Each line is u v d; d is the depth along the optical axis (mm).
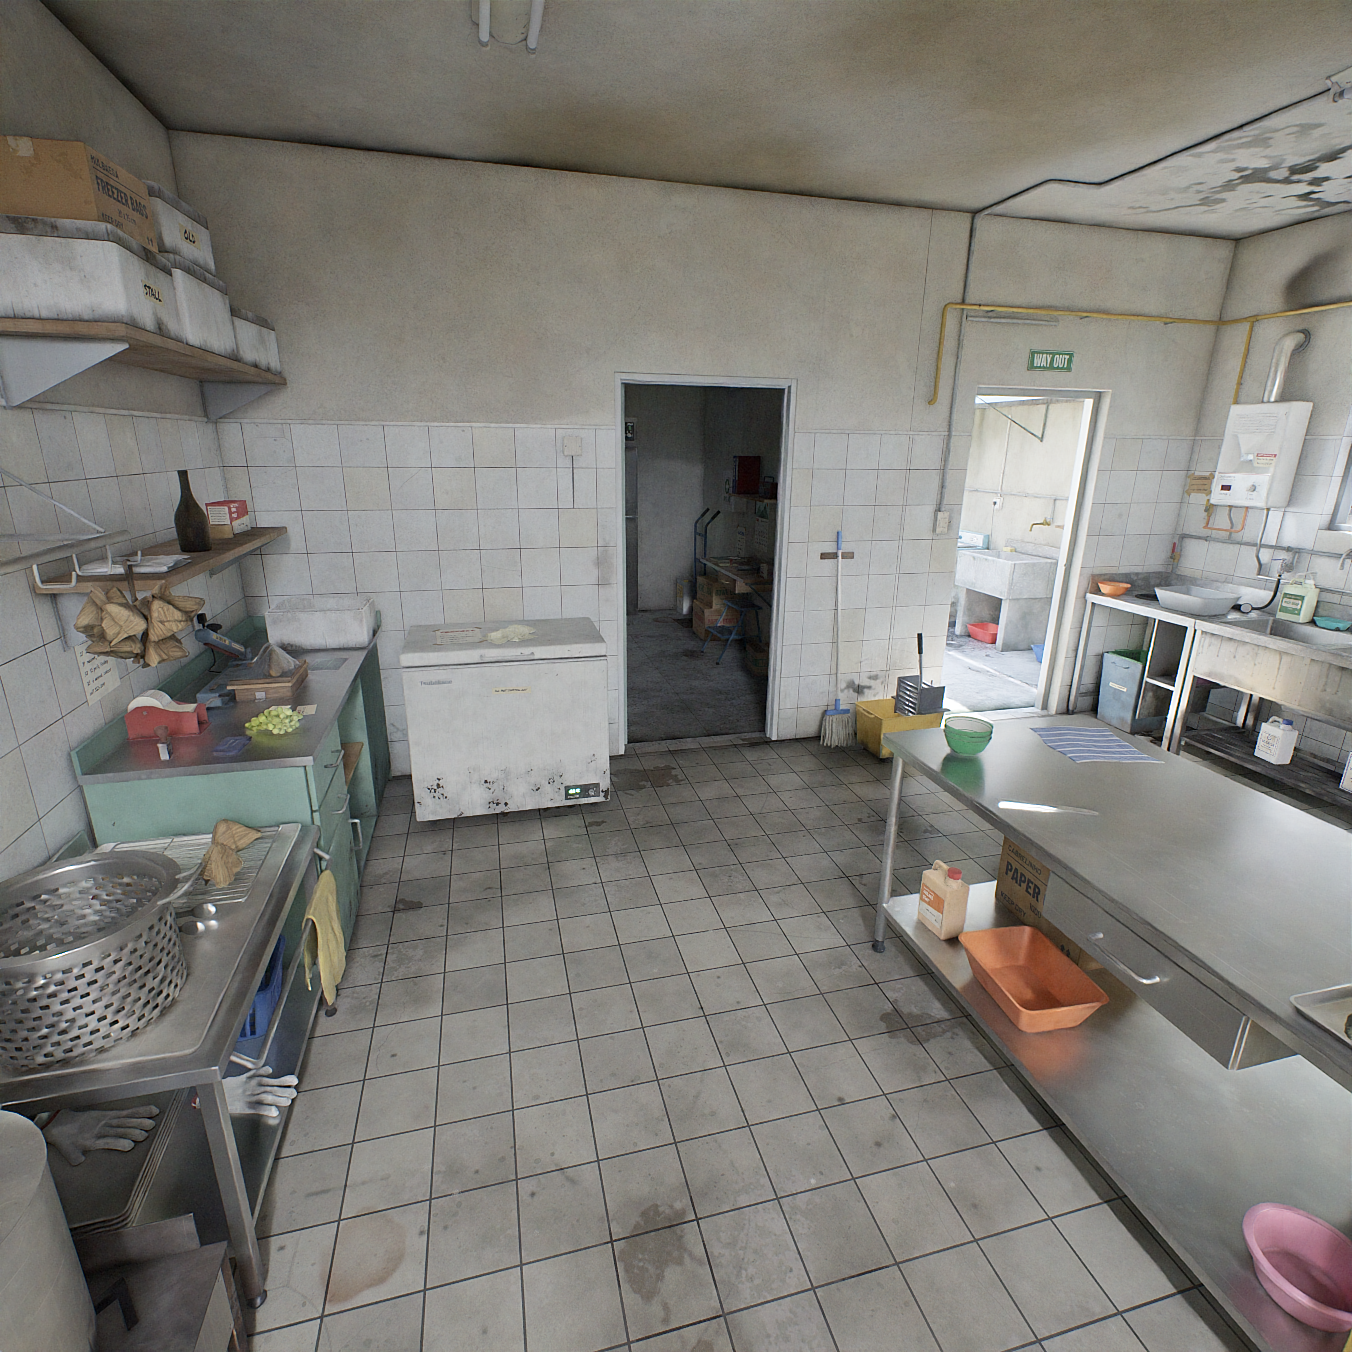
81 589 1885
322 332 3247
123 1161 1566
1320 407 3897
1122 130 2816
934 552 4353
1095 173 3256
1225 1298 1369
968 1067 2112
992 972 2202
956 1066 2115
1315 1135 1692
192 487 2932
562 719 3382
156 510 2594
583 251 3417
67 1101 1255
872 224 3715
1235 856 1688
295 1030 1989
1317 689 3414
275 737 2245
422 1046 2162
